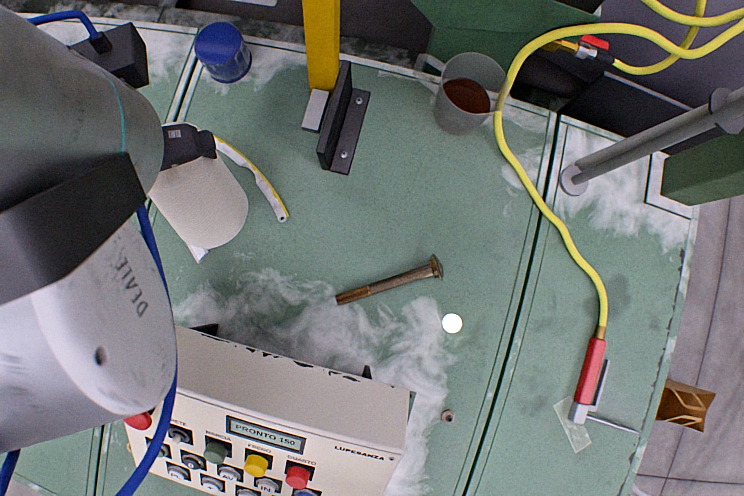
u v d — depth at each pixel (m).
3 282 0.119
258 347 0.672
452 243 0.676
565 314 0.671
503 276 0.674
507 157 0.662
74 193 0.146
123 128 0.213
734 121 0.344
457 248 0.676
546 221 0.677
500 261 0.675
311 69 0.558
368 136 0.683
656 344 0.668
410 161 0.681
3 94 0.113
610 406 0.665
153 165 0.268
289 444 0.467
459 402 0.667
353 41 1.506
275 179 0.682
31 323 0.122
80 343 0.128
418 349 0.671
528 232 0.676
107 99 0.195
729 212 1.594
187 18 1.515
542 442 0.664
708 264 1.587
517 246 0.676
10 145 0.123
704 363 1.571
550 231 0.676
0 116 0.113
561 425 0.664
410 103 0.685
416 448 0.665
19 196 0.143
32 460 0.667
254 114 0.686
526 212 0.677
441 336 0.671
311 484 0.507
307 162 0.682
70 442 0.668
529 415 0.666
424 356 0.670
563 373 0.668
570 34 0.462
